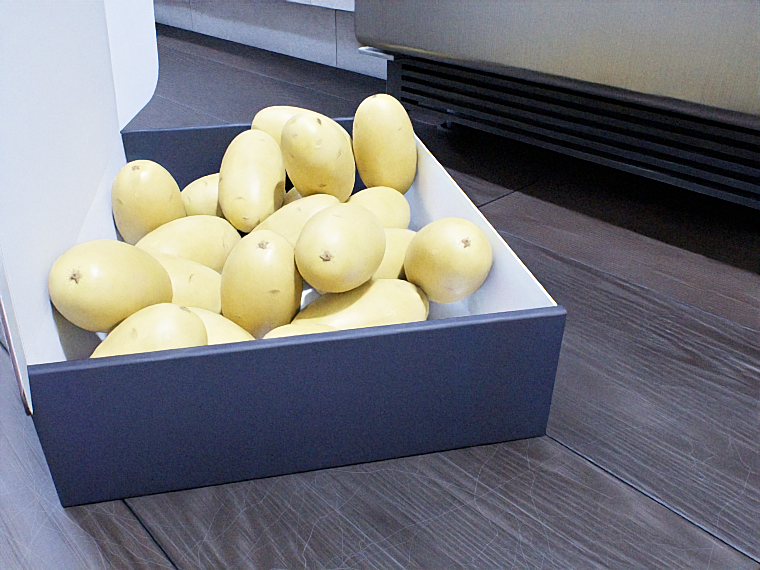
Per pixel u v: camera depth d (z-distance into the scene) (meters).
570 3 0.507
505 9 0.549
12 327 0.210
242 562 0.278
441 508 0.304
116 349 0.292
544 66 0.541
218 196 0.489
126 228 0.464
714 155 0.522
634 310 0.452
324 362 0.291
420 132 0.792
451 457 0.332
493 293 0.394
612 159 0.583
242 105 0.890
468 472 0.323
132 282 0.303
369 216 0.366
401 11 0.632
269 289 0.347
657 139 0.576
